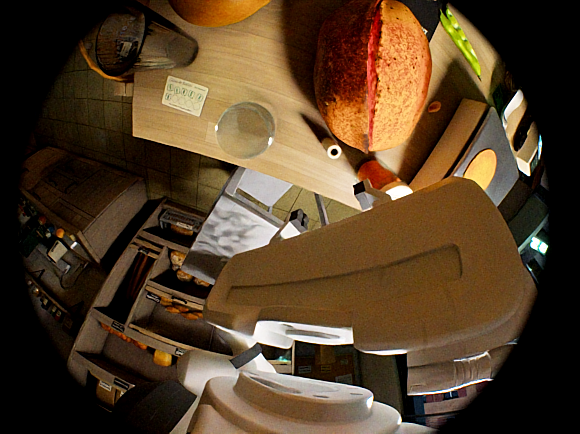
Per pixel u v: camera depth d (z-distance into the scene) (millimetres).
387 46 100
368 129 172
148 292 845
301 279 85
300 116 256
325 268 80
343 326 50
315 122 262
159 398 58
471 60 111
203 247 468
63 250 701
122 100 833
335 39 118
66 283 662
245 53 187
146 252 1027
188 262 535
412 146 268
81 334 397
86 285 790
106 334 637
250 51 185
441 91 183
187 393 81
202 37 161
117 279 841
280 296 88
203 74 204
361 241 76
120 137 1044
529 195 177
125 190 1073
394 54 103
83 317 612
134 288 988
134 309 714
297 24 154
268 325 73
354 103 156
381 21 85
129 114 925
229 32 160
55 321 402
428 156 276
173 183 1394
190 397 77
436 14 85
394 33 88
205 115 253
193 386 205
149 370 652
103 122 914
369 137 190
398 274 55
